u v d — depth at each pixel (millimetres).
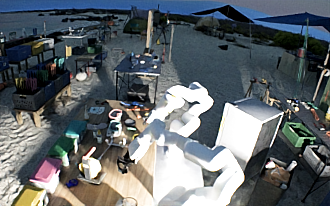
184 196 840
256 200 1665
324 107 2589
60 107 3366
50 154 1133
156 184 1360
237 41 17978
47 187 976
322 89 6420
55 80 3136
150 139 987
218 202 735
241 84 5650
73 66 5703
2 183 1694
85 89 4212
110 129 1517
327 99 2536
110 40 10745
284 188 1502
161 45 10464
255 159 2060
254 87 5538
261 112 1950
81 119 1717
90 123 1677
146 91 3853
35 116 2649
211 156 775
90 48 5394
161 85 4876
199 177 1460
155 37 13449
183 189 956
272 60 10617
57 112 3197
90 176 1084
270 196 1557
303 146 2366
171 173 1476
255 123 1817
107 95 4041
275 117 1927
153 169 1266
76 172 1147
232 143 2088
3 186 1664
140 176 1196
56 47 8199
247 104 2104
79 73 4563
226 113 2103
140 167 1270
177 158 1644
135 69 3211
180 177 1445
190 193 853
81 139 1413
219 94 4719
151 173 1231
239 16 18515
